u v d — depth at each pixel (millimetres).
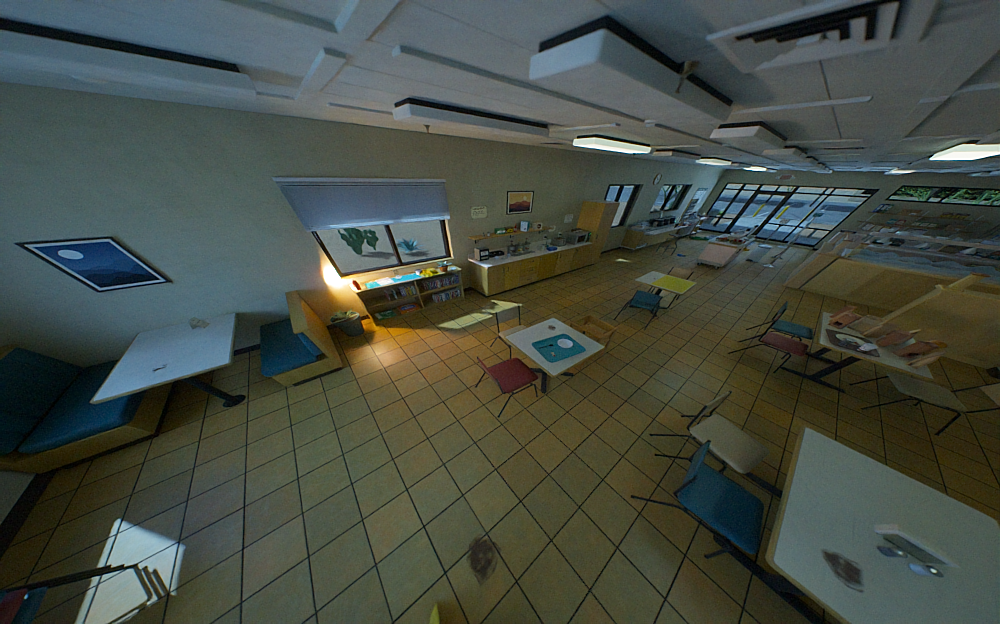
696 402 2556
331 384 2604
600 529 1616
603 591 1375
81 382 2068
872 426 2372
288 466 1887
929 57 731
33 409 1770
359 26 649
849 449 1530
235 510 1639
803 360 3216
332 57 843
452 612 1293
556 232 5248
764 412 2474
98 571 1273
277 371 2309
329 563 1436
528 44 743
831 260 4804
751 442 1806
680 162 6293
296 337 2698
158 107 1667
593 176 4824
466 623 1263
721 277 5827
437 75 1021
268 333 2745
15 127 1440
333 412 2311
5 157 1475
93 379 2100
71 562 1405
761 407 2527
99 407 1869
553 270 5171
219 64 958
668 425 2308
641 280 3891
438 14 616
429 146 2789
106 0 610
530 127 1886
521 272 4525
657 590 1386
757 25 599
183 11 643
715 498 1483
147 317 2282
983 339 3107
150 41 818
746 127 1632
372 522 1608
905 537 1091
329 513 1642
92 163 1651
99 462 1868
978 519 1229
